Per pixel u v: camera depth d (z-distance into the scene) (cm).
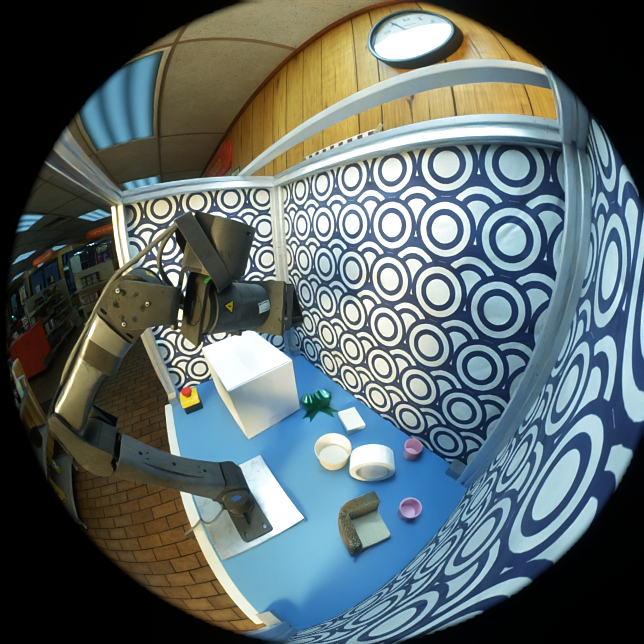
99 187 21.5
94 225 289.8
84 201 139.3
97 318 13.2
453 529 21.7
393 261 46.2
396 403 57.9
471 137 22.0
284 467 49.1
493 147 22.3
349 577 23.3
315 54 47.1
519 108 19.8
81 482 56.2
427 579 11.1
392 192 40.4
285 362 59.4
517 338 29.3
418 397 50.9
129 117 55.6
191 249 17.9
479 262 31.7
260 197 71.5
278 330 28.6
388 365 56.6
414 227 39.5
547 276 23.0
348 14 24.3
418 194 36.2
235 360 59.6
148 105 55.7
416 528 32.3
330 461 50.5
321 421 64.2
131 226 46.5
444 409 45.2
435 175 32.1
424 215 36.9
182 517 76.9
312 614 14.2
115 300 13.8
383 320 53.7
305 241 70.4
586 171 10.4
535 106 16.4
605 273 9.2
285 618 12.2
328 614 14.3
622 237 5.1
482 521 14.1
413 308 45.7
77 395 12.3
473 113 28.3
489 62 7.3
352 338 65.6
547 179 17.9
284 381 60.4
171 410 63.6
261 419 57.9
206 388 76.1
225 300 21.6
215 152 168.1
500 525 9.6
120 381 180.8
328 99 54.6
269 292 28.7
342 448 54.2
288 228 76.6
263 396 56.3
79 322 327.4
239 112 104.6
